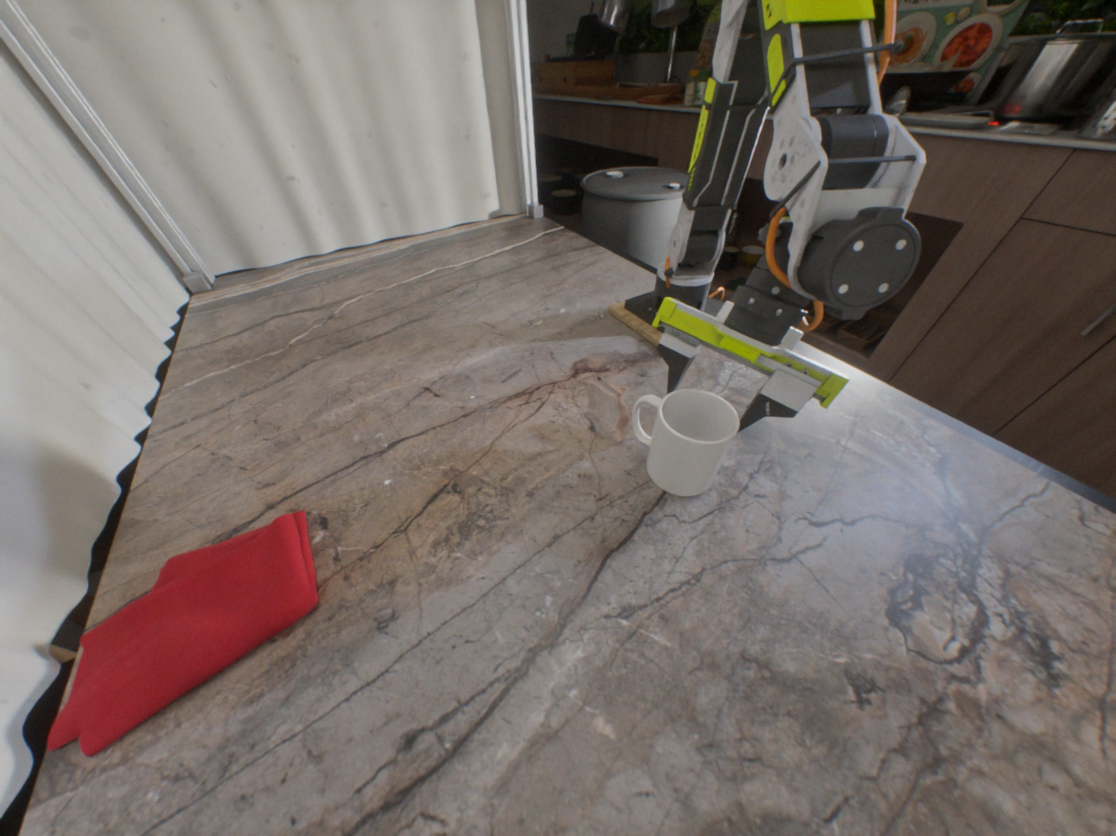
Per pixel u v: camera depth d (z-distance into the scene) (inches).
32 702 11.72
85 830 9.75
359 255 38.76
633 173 58.78
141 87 27.54
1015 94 42.55
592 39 97.69
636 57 97.42
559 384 22.38
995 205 40.05
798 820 9.46
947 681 11.41
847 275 9.97
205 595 13.38
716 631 12.60
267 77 30.47
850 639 12.30
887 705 11.04
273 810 9.90
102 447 17.91
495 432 19.67
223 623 12.53
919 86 48.33
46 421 15.99
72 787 10.35
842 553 14.38
